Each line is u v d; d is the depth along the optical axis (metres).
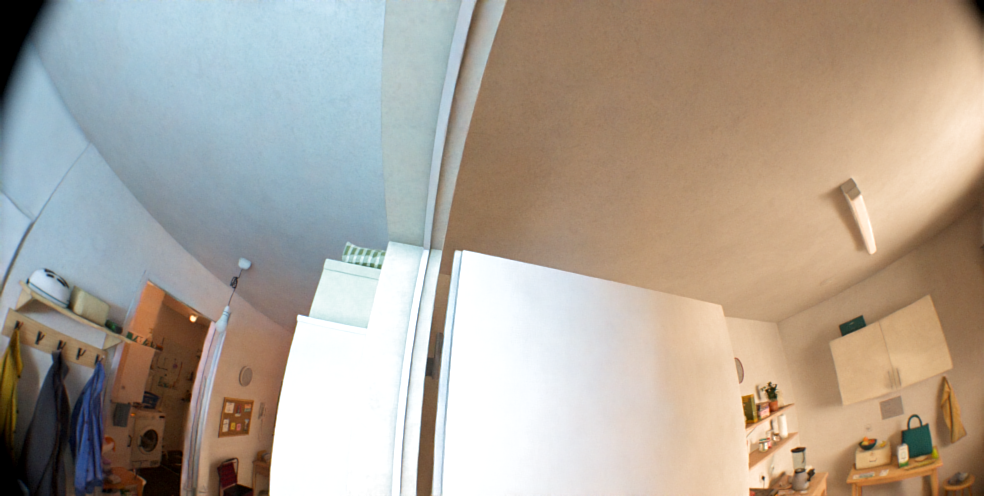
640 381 0.566
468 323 0.494
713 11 0.335
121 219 0.583
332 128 0.638
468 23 0.197
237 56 0.372
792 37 0.304
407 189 0.415
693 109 0.564
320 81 0.506
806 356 1.988
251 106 0.511
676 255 1.204
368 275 0.774
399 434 0.376
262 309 2.296
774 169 0.670
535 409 0.460
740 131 0.585
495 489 0.368
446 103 0.276
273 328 2.708
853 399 1.174
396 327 0.471
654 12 0.376
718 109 0.545
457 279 0.558
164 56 0.256
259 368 2.361
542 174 0.822
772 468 1.454
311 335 0.607
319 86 0.517
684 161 0.722
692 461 0.506
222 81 0.411
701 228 1.007
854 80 0.294
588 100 0.592
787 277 1.390
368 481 0.329
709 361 0.686
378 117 0.628
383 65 0.236
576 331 0.569
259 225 1.016
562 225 1.044
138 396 0.917
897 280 1.032
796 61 0.349
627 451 0.473
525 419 0.445
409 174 0.386
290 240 1.139
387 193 0.421
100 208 0.418
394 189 0.413
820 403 1.649
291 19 0.348
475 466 0.378
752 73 0.427
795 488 1.071
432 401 1.108
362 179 0.826
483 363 0.469
